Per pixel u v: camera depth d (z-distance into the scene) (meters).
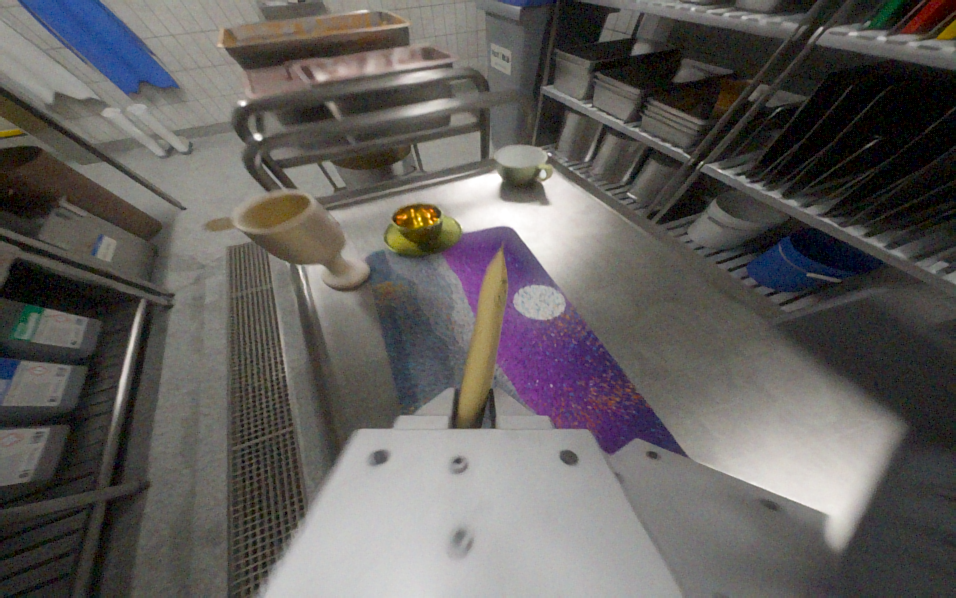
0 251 0.850
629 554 0.065
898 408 0.062
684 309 0.347
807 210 0.817
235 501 0.886
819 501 0.232
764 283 1.103
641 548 0.066
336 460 0.250
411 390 0.297
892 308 0.061
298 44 0.718
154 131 2.091
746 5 0.748
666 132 1.070
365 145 0.601
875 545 0.071
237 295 1.395
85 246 1.207
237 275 1.476
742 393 0.285
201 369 1.144
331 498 0.078
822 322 0.070
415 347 0.327
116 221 1.493
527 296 0.365
